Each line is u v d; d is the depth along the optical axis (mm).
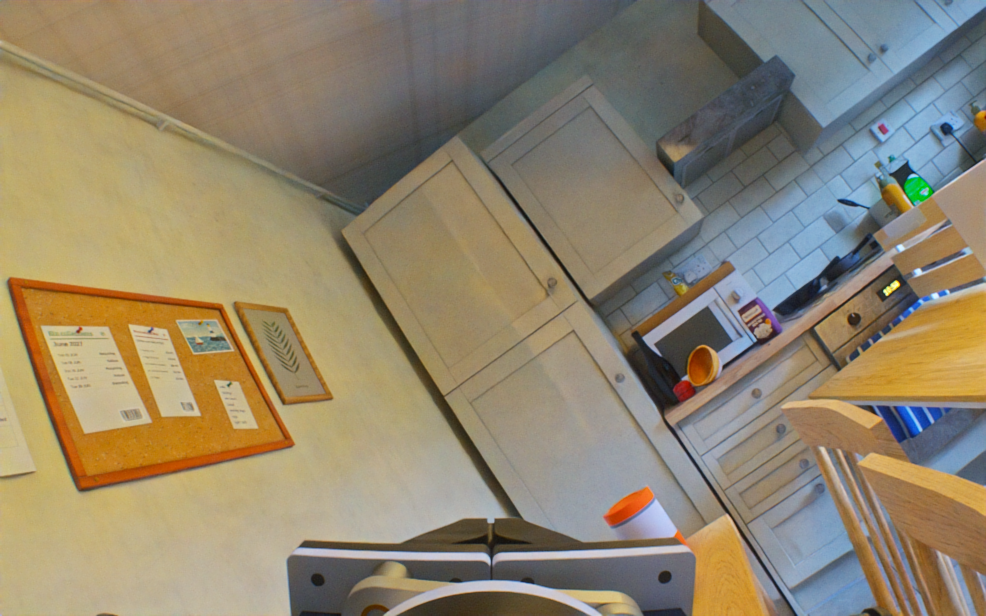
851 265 2066
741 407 1857
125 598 694
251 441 1150
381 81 2150
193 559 844
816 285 2096
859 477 757
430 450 1878
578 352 2002
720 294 2055
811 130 2146
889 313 1689
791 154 2378
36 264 898
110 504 770
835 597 1759
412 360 2246
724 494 1845
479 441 2073
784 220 2374
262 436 1191
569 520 1973
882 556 795
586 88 2317
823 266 2317
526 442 2033
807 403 843
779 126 2396
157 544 802
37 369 774
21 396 734
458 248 2147
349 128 2292
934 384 942
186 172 1589
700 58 2510
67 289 921
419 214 2200
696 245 2477
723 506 1927
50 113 1151
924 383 986
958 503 309
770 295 2376
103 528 734
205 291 1340
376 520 1368
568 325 2010
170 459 926
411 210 2210
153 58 1437
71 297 927
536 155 2367
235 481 1046
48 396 765
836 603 1720
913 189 2006
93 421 824
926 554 433
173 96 1601
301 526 1126
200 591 814
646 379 2505
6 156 955
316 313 1795
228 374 1219
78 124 1231
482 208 2130
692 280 2420
